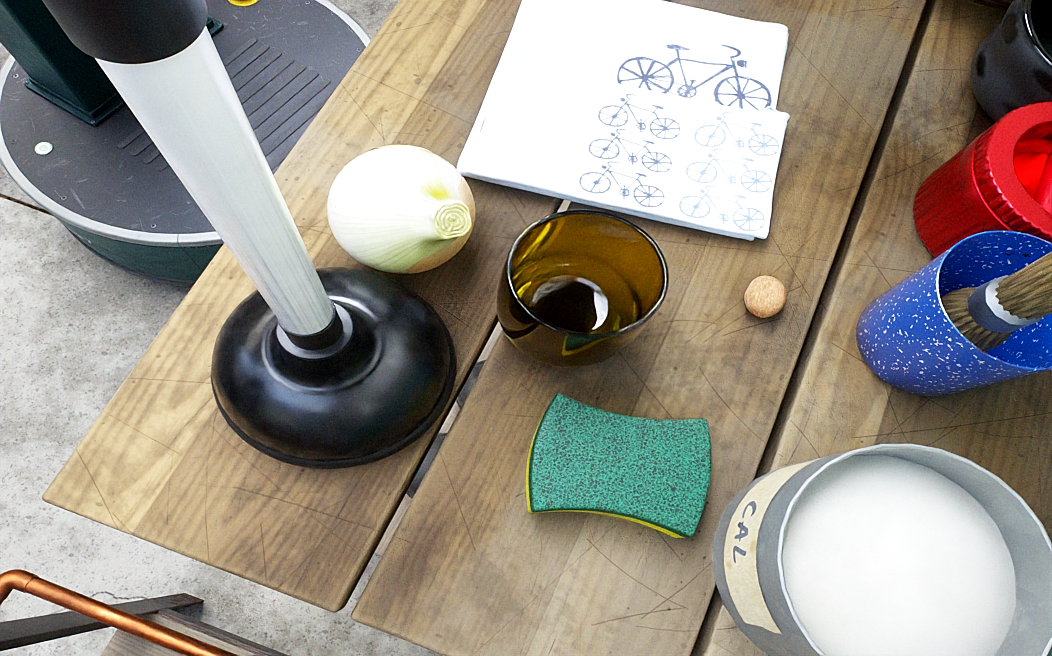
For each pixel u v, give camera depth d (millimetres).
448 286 457
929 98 537
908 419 450
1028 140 463
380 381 383
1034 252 406
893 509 370
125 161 1051
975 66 511
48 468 1134
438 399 413
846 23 555
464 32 525
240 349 385
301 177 475
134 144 1061
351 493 409
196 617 1078
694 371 450
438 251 412
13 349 1193
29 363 1187
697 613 402
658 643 395
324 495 408
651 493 395
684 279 471
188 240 1018
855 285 479
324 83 1121
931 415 452
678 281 470
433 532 406
